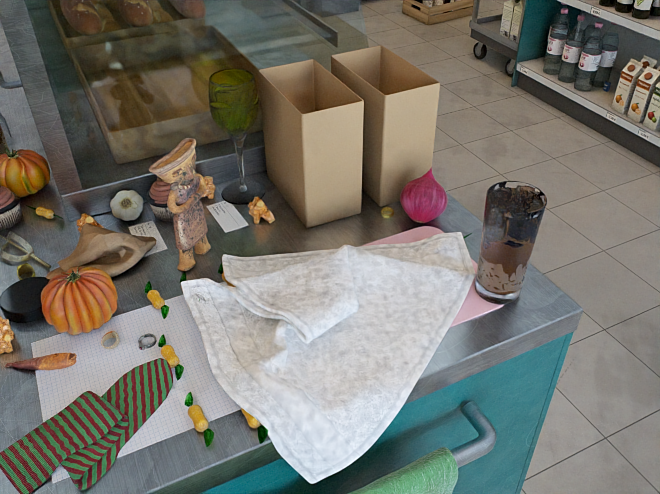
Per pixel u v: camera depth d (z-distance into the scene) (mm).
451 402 789
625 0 2736
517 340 768
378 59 1030
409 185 925
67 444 638
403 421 761
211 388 707
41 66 820
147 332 777
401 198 934
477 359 750
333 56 988
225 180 1048
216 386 709
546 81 3195
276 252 899
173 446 649
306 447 661
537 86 3307
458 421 827
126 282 852
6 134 1191
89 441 644
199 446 648
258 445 649
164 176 773
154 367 726
